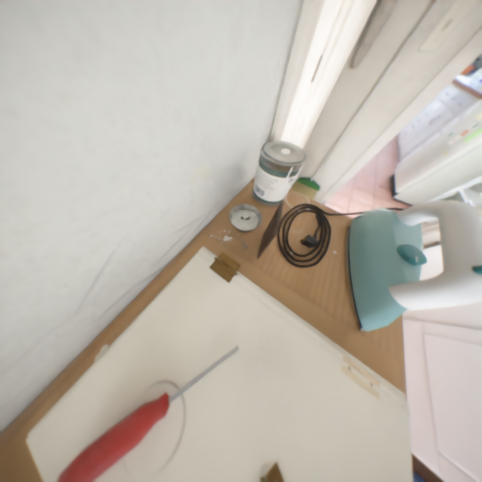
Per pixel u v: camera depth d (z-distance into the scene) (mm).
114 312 189
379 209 266
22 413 144
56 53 61
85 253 116
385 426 143
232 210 304
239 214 313
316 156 1036
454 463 509
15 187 70
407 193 1657
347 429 140
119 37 73
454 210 171
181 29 93
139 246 164
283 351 170
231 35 124
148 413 124
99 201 105
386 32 552
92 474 103
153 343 165
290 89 262
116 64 77
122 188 114
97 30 67
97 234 116
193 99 125
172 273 230
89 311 152
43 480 114
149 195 139
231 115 180
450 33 489
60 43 61
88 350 174
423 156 1616
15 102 59
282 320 188
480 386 543
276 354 168
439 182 1439
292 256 263
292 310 213
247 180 368
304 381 157
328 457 130
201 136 156
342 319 214
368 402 152
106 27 68
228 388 150
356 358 186
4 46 52
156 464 121
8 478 122
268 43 168
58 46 61
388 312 179
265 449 130
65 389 153
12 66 55
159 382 148
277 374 159
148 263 196
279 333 180
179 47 97
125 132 96
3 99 57
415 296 158
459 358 620
